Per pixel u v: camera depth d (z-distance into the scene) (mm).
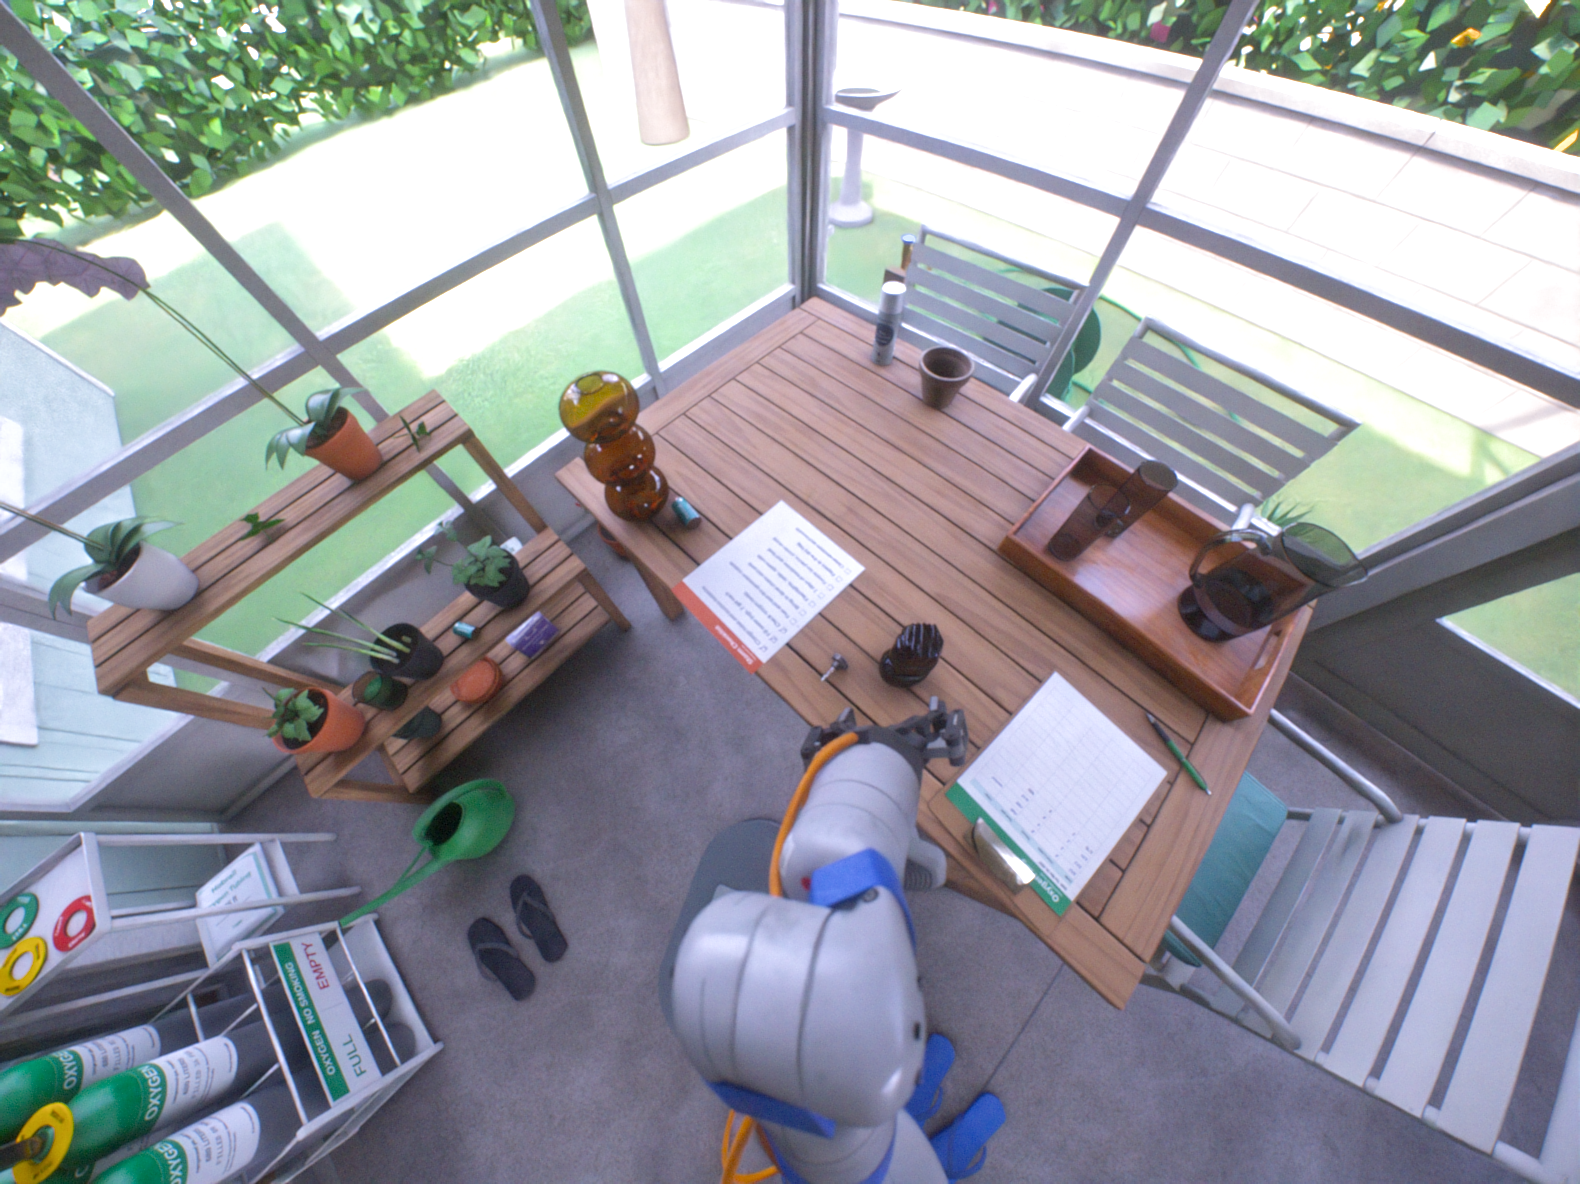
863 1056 144
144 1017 1036
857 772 299
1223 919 772
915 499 909
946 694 735
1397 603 1053
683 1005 171
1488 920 527
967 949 1144
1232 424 960
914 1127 309
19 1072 621
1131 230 998
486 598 1110
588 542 1799
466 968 1179
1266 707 686
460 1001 1143
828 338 1149
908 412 1018
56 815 997
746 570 857
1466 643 996
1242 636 734
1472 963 510
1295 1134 912
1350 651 1225
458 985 1161
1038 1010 1070
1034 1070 1015
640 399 1648
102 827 1097
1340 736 1303
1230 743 666
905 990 160
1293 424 880
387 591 1367
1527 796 1082
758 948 175
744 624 809
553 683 1548
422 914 1243
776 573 850
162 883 1125
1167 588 783
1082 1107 975
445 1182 971
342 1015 959
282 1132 748
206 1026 853
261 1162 775
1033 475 922
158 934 1027
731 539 896
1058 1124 964
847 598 822
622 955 1183
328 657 1344
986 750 687
